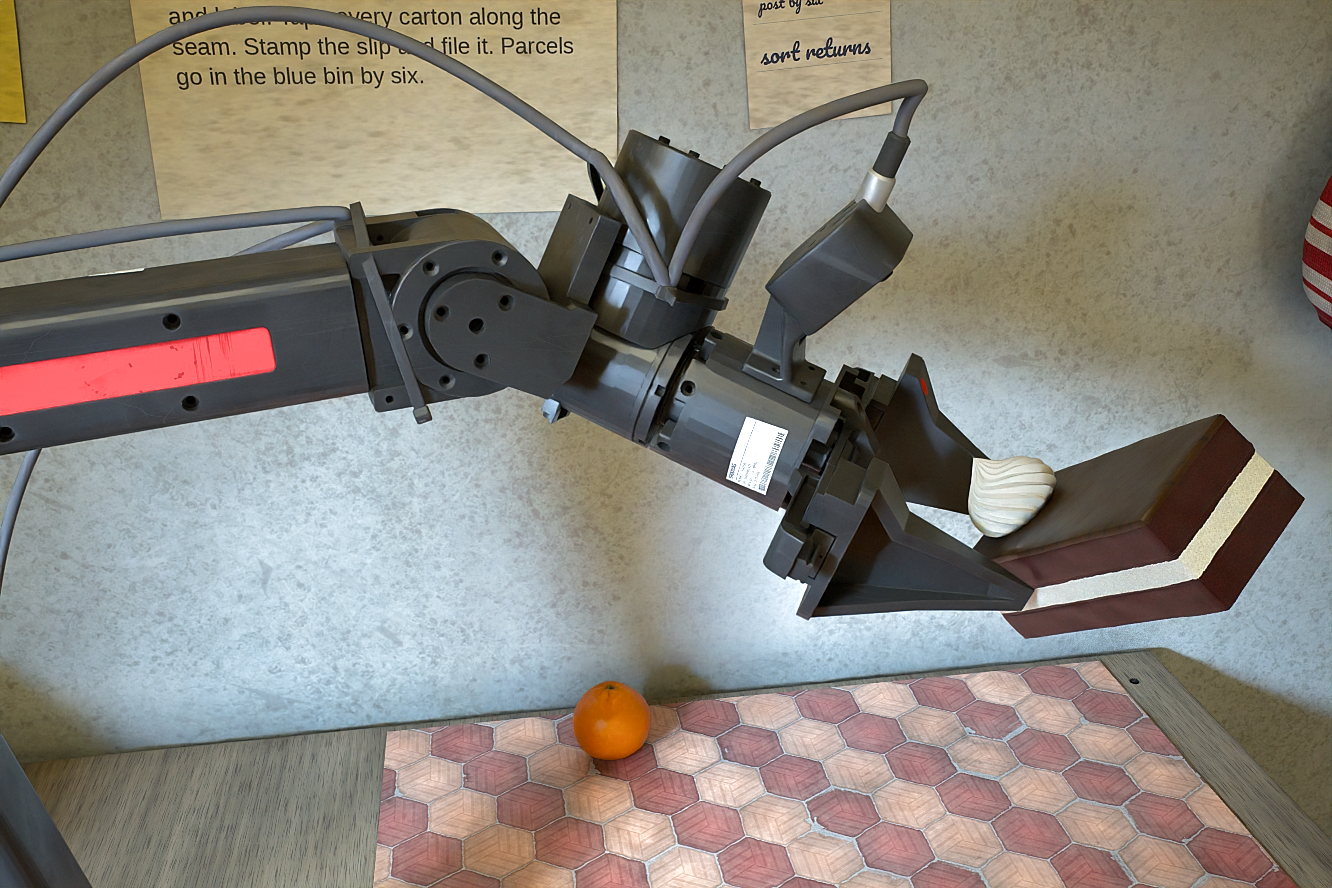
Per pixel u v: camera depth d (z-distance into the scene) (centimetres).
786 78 85.1
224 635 94.7
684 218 47.6
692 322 49.6
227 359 44.4
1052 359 96.3
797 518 46.4
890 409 54.0
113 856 84.1
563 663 100.0
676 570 98.4
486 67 81.9
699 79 84.4
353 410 89.5
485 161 84.2
